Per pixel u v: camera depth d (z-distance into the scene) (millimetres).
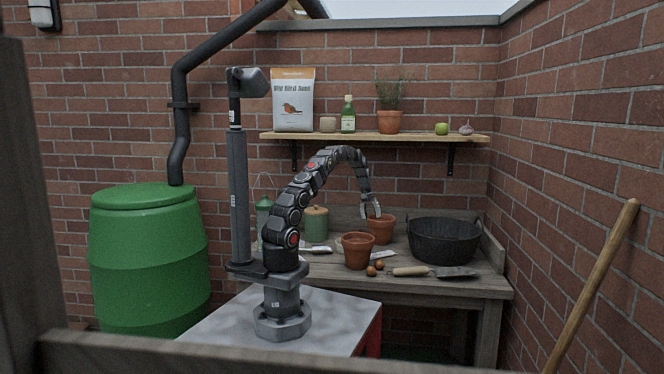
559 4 1046
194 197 1668
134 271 1444
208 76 1762
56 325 356
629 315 716
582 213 893
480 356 1337
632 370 702
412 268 1330
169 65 1777
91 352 327
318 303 1157
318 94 1708
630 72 738
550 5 1103
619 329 744
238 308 1127
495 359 1331
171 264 1503
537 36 1188
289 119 1620
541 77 1148
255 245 1634
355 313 1102
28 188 323
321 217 1655
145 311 1490
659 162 653
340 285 1322
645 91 694
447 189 1716
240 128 931
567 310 946
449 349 1881
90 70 1839
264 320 987
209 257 1963
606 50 819
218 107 1787
